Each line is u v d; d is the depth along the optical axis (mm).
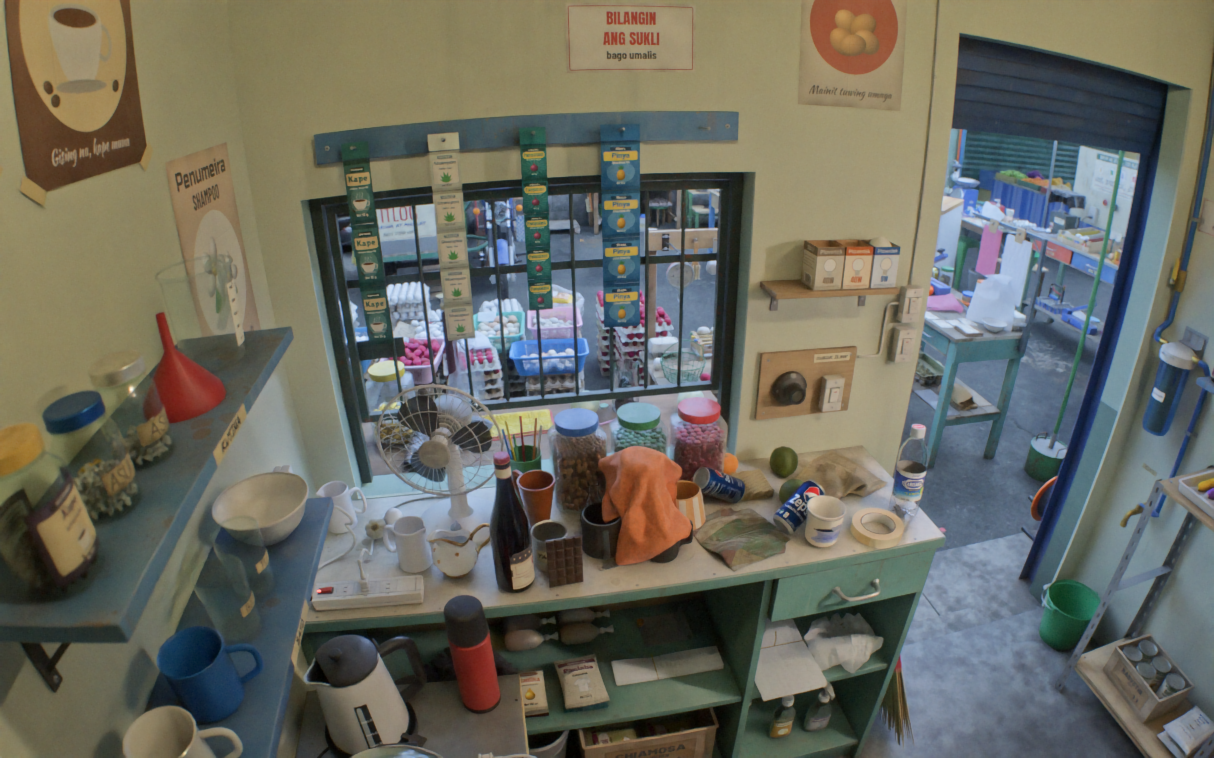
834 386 1640
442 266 1334
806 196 1440
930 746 1888
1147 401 1917
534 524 1446
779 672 1656
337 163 1246
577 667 1662
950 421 3194
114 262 719
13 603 412
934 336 3144
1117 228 4343
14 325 518
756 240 1472
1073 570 2310
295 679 1229
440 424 1348
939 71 1340
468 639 1138
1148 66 1387
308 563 920
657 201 7945
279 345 866
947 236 5074
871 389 1714
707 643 1777
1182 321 1733
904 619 1586
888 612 1665
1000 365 4444
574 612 1824
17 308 523
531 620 1803
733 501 1554
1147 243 1747
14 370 516
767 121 1348
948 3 1266
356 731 1080
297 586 876
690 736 1714
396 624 1271
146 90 780
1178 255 1695
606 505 1431
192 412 681
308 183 1253
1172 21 1327
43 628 398
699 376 2978
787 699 1791
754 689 1628
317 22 1111
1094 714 1885
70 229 617
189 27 902
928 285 1597
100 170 672
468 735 1193
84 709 551
